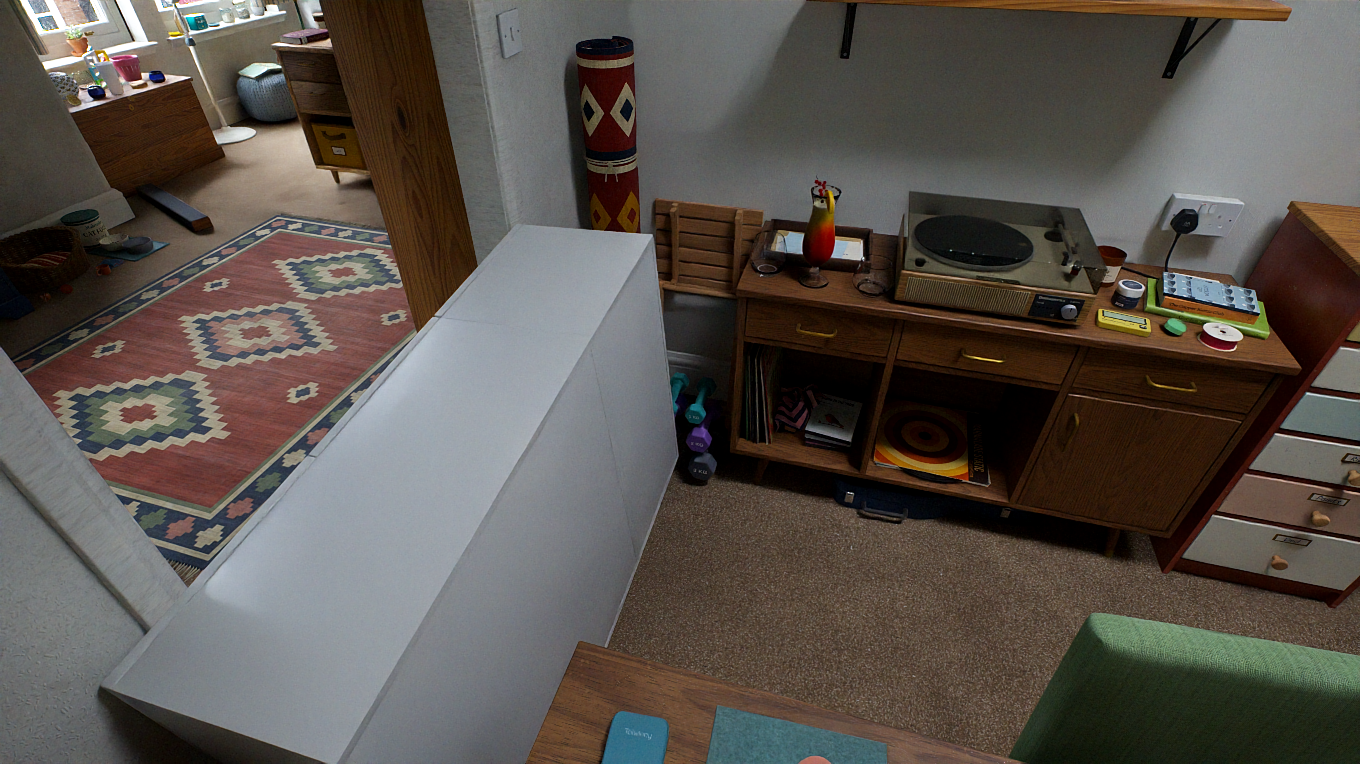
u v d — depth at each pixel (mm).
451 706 936
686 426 2308
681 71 1787
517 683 1135
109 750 851
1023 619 1717
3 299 2811
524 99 1572
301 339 2726
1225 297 1491
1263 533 1663
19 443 682
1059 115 1603
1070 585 1798
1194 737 718
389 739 806
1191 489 1626
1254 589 1787
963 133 1686
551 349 1227
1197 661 665
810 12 1619
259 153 4492
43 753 774
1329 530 1606
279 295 3004
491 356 1225
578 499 1291
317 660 809
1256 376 1417
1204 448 1551
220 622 859
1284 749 699
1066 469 1693
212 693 789
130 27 4326
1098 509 1740
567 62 1753
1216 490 1648
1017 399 1896
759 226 1986
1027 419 1772
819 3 1603
